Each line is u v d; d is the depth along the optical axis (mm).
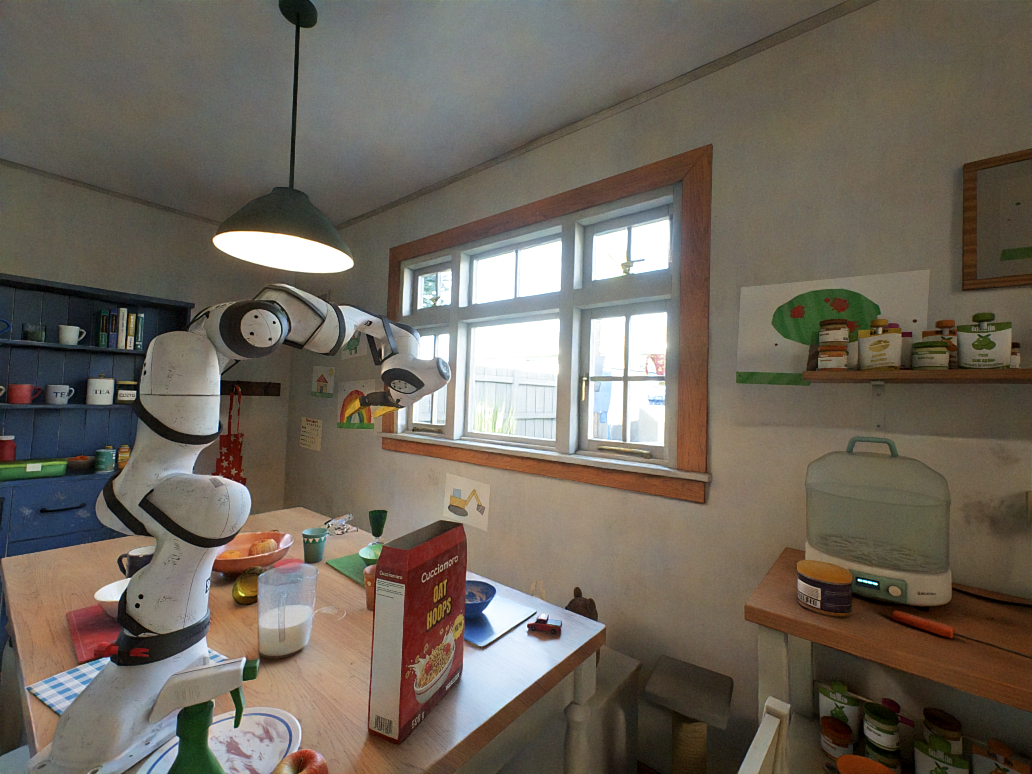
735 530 1352
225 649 933
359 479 2672
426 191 2389
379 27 1357
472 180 2173
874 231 1180
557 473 1752
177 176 2359
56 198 2417
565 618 1101
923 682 1082
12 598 1140
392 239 2580
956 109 1096
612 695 1306
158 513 715
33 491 2079
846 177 1224
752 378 1342
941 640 776
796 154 1302
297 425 3218
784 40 1337
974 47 1084
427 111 1741
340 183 2361
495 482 1978
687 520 1443
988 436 1033
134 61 1547
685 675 1254
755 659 1304
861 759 940
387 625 708
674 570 1461
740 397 1361
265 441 3204
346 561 1412
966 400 1057
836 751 1013
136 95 1724
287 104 1733
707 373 1416
